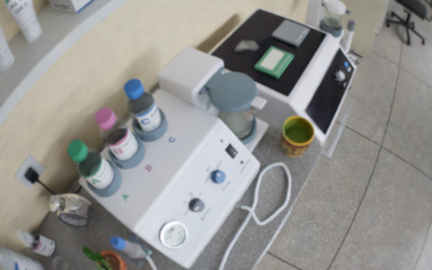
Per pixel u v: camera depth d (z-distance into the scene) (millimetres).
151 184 587
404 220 1424
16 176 566
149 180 592
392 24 2496
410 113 1849
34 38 372
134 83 537
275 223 684
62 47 361
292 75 904
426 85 1999
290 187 726
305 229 1498
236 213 707
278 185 738
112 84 786
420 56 2212
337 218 1509
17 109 513
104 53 698
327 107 922
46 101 592
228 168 666
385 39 2338
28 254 646
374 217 1475
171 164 609
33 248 660
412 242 1328
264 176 755
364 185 1596
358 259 1353
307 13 1293
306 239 1466
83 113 733
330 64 975
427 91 1960
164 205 577
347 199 1563
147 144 639
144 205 562
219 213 646
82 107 719
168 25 869
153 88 973
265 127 796
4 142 505
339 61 1004
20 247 643
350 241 1422
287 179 745
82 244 675
